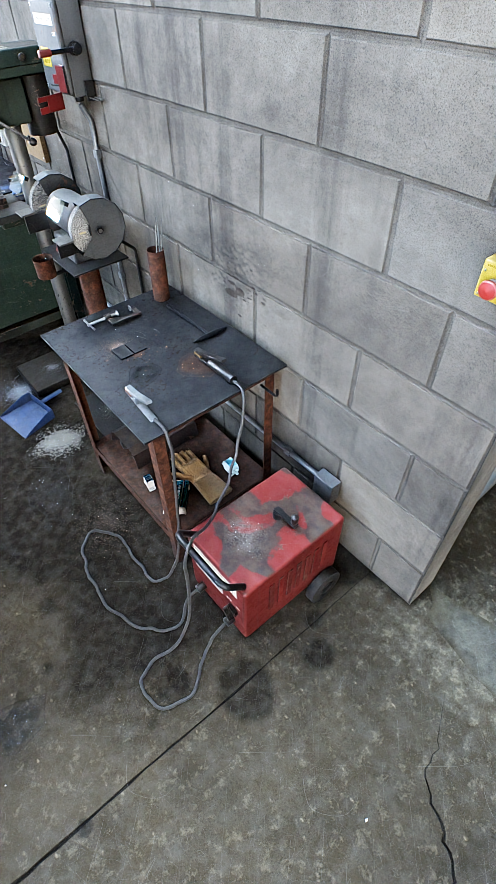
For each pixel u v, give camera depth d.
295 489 1.713
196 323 1.818
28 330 2.866
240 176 1.430
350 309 1.353
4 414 2.595
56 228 2.027
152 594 1.895
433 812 1.408
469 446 1.260
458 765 1.491
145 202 1.919
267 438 1.891
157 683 1.669
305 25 1.040
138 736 1.556
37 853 1.345
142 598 1.884
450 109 0.898
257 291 1.642
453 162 0.943
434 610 1.841
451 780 1.464
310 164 1.215
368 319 1.320
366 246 1.207
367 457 1.615
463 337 1.120
